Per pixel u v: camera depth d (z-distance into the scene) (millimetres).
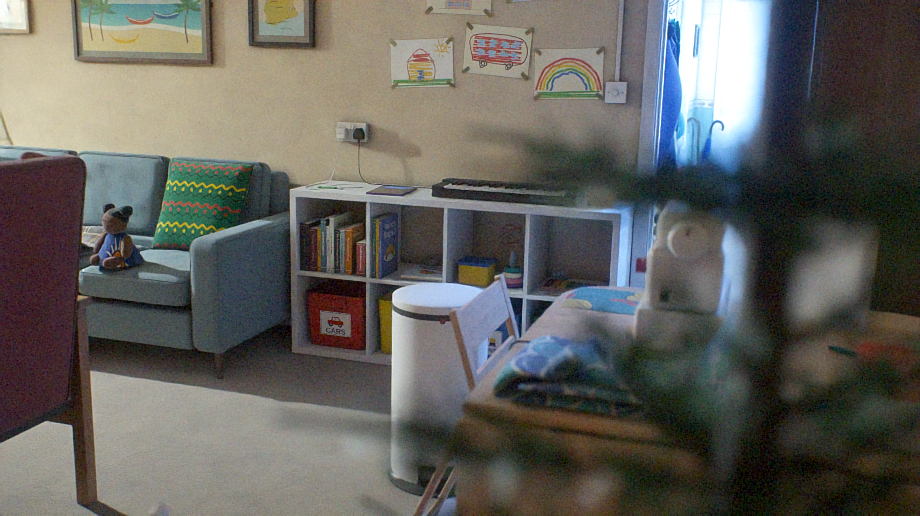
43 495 2771
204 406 3499
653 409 487
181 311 3758
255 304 3893
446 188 3863
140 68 4591
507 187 3839
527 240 3714
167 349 4167
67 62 4723
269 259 3987
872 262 303
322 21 4233
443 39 4062
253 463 3018
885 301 386
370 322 4027
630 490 378
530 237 3732
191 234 4101
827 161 402
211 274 3633
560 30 3894
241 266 3761
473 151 4118
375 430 407
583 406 1508
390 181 4274
